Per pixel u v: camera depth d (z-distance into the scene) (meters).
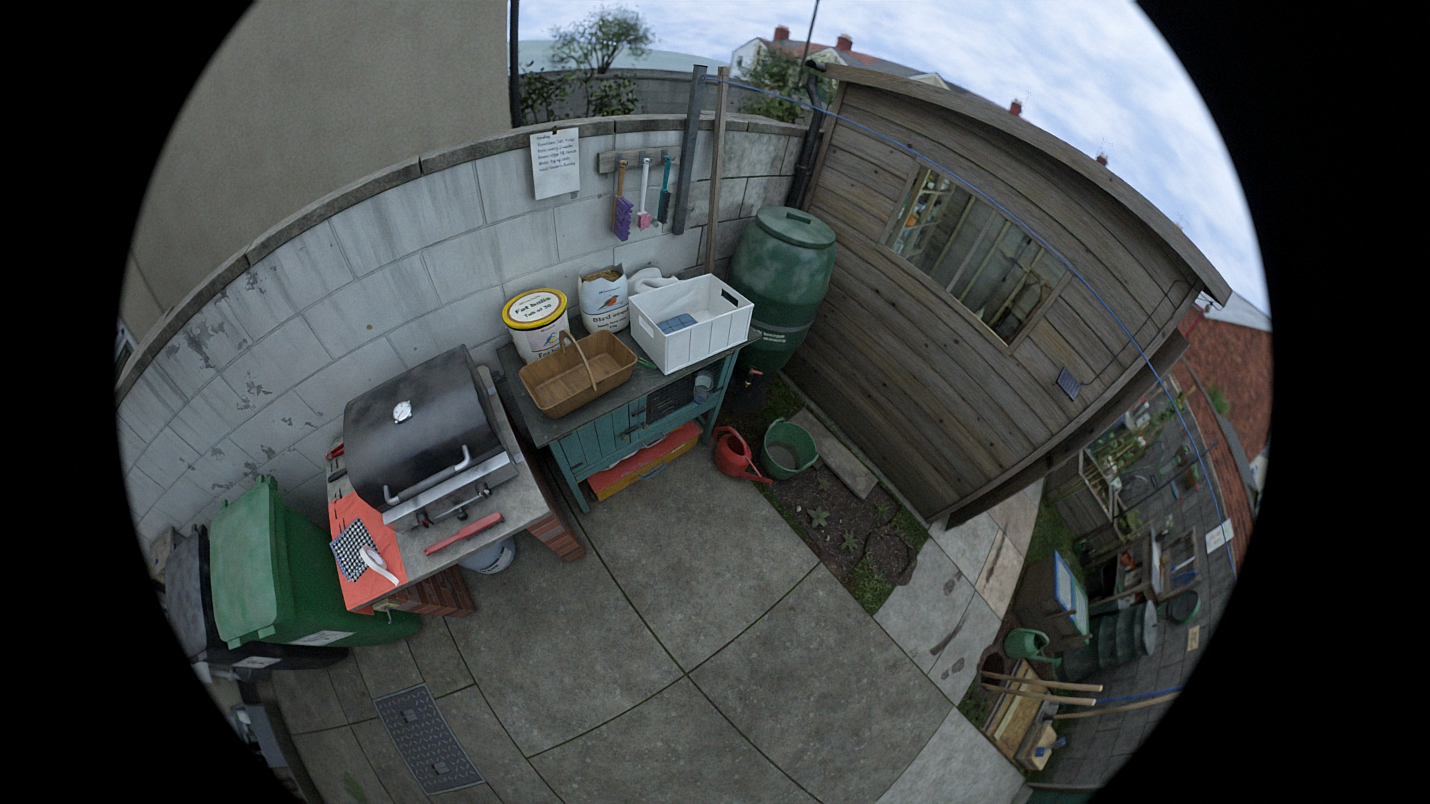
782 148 1.349
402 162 0.587
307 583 0.483
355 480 0.548
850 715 1.051
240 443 0.469
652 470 1.806
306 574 0.500
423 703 0.788
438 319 0.943
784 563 1.611
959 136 0.884
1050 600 1.068
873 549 1.681
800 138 1.357
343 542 0.602
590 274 1.179
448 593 1.053
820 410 2.296
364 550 0.566
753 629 1.373
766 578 1.552
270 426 0.578
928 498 1.745
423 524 0.671
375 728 0.554
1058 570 1.202
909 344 1.549
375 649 0.868
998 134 0.744
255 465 0.550
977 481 1.416
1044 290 2.032
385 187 0.556
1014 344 1.059
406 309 0.833
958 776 0.616
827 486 1.939
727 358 1.412
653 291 1.192
